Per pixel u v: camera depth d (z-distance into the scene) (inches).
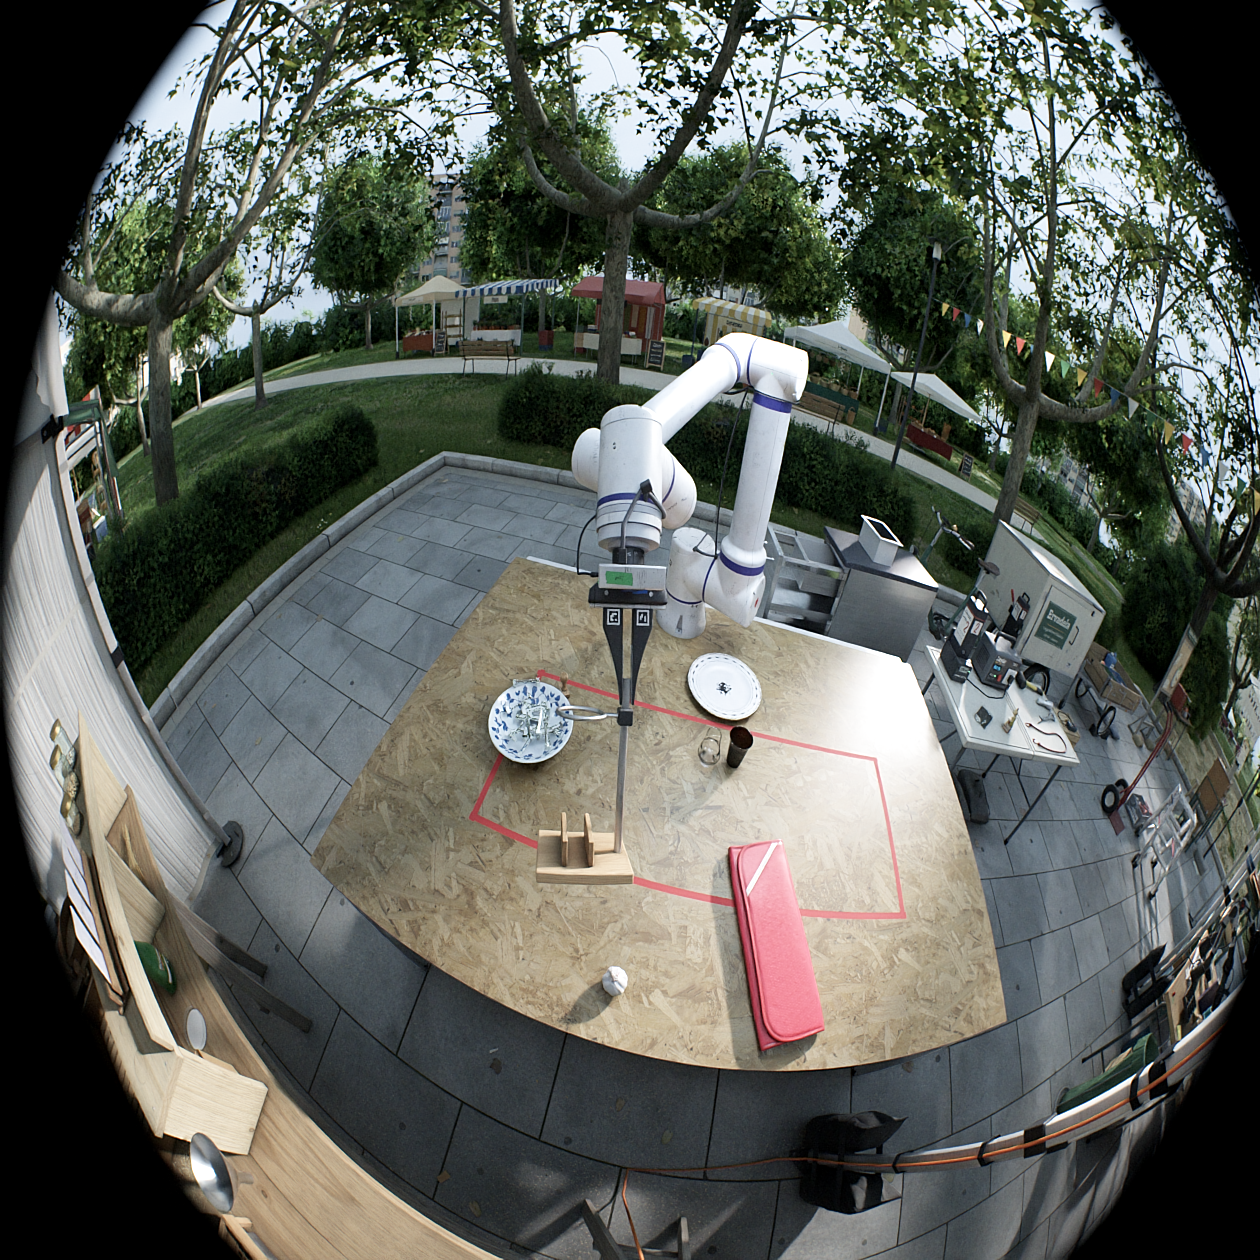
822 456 173.90
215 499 69.18
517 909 27.06
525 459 184.16
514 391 188.28
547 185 183.11
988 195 111.51
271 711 62.13
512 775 36.22
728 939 27.79
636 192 154.54
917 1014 21.20
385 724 71.15
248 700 61.01
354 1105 21.34
